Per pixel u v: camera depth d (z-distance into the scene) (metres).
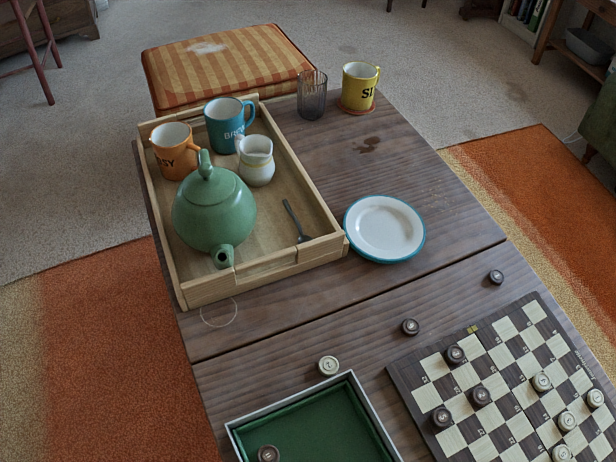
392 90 1.818
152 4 2.420
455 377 0.584
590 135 1.421
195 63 1.163
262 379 0.591
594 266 1.255
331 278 0.696
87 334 1.088
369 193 0.812
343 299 0.673
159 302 1.159
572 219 1.381
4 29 1.827
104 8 2.396
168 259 0.664
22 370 1.009
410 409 0.556
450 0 2.576
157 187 0.802
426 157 0.880
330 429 0.543
